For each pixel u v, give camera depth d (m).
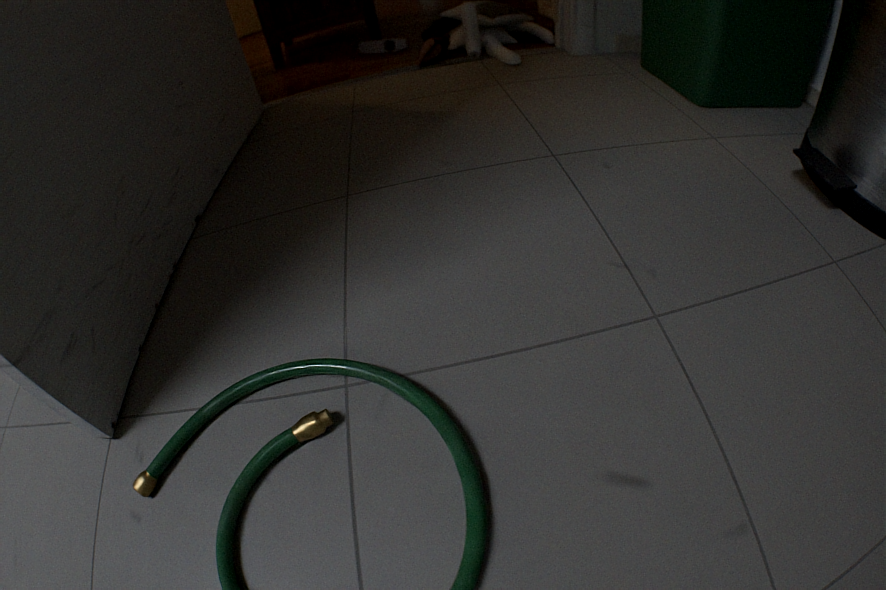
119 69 0.371
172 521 0.281
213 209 0.601
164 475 0.312
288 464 0.317
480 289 0.418
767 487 0.243
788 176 0.491
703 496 0.253
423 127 0.669
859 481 0.216
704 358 0.331
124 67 0.380
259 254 0.504
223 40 0.641
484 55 0.896
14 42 0.195
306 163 0.645
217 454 0.326
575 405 0.324
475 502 0.269
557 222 0.471
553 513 0.269
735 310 0.357
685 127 0.598
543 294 0.404
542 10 1.161
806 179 0.483
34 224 0.259
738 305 0.360
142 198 0.437
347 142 0.672
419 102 0.745
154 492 0.300
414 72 0.872
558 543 0.254
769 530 0.220
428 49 0.859
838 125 0.394
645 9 0.677
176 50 0.493
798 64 0.561
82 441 0.338
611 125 0.614
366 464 0.312
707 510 0.246
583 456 0.294
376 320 0.409
